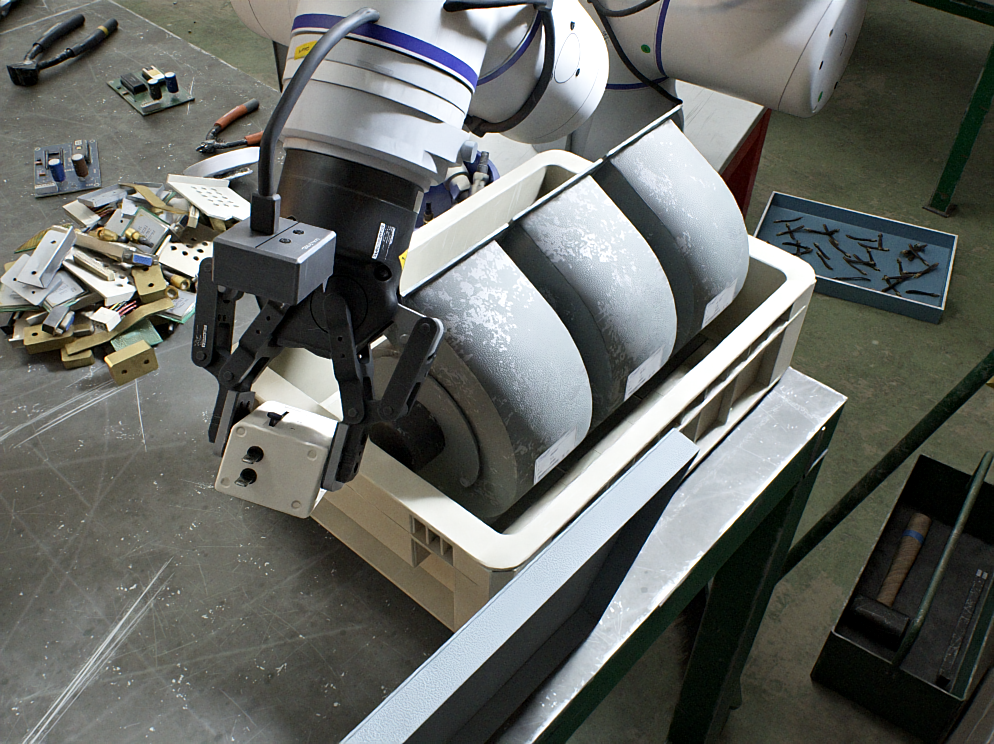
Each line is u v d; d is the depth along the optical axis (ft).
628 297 2.230
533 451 2.071
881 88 9.980
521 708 2.097
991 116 9.603
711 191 2.450
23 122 3.765
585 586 2.111
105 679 2.133
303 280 1.433
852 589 5.176
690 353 2.811
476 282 2.053
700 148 4.131
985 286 7.729
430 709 1.341
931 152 9.125
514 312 2.062
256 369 1.787
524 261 2.220
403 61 1.564
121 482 2.520
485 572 1.918
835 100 9.796
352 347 1.673
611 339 2.194
